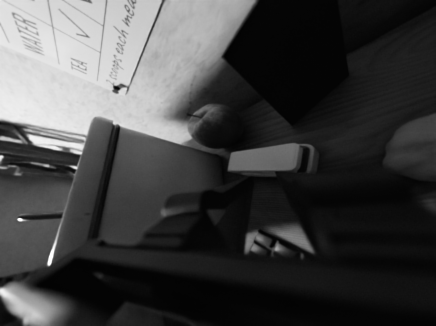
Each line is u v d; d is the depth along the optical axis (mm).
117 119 289
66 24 131
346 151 128
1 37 142
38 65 174
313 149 129
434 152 72
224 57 88
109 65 171
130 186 134
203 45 151
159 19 130
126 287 56
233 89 211
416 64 108
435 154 72
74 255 52
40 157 345
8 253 832
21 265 853
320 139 144
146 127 320
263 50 93
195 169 194
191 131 197
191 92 217
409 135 80
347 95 135
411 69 109
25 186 924
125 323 1116
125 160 137
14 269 834
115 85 201
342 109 136
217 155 239
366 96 125
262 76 107
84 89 211
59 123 304
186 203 56
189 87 207
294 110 148
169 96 225
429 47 105
